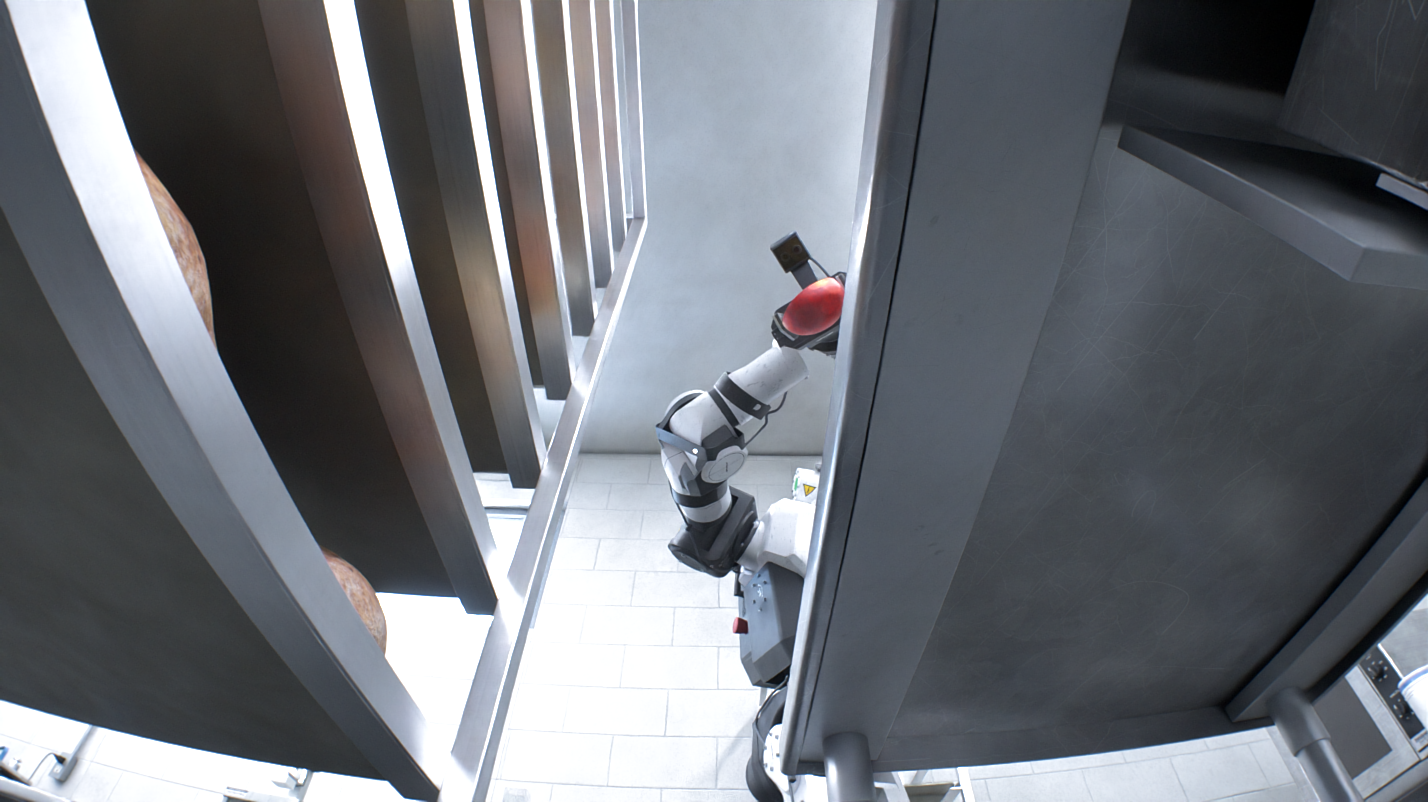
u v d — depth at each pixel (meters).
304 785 1.665
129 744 2.017
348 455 0.400
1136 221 0.320
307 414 0.379
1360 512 0.471
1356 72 0.177
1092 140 0.270
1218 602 0.539
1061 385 0.385
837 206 2.782
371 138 0.290
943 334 0.332
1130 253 0.331
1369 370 0.378
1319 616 0.550
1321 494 0.454
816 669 0.508
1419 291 0.339
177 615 0.258
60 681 0.321
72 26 0.125
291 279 0.322
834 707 0.573
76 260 0.146
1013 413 0.398
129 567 0.237
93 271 0.149
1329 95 0.191
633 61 1.036
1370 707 1.416
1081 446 0.416
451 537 0.441
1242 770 2.065
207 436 0.191
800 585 1.022
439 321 0.514
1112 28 0.240
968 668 0.586
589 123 0.849
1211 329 0.360
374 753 0.329
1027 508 0.452
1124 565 0.497
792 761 0.620
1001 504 0.449
